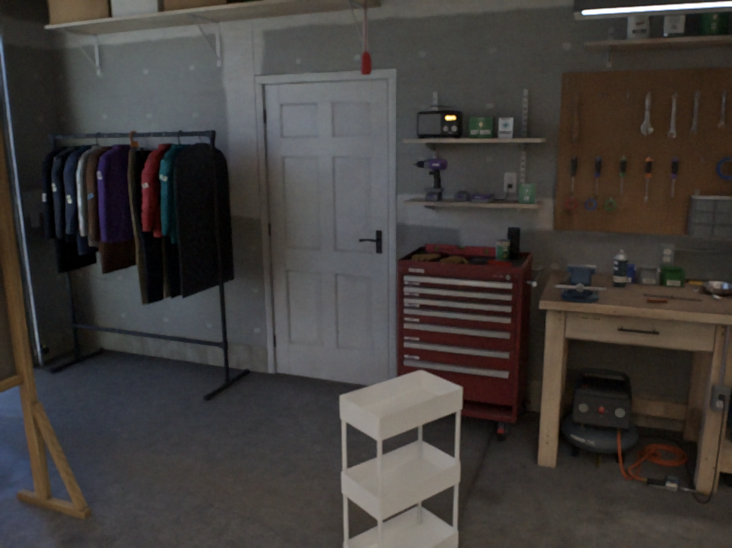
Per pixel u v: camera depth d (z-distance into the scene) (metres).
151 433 3.526
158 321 4.703
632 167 3.266
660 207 3.256
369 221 3.933
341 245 4.034
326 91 3.846
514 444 3.363
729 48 3.012
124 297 4.778
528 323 3.575
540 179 3.475
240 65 4.005
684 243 3.272
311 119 3.927
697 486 2.874
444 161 3.456
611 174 3.311
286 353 4.357
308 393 4.070
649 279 3.152
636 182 3.274
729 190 3.121
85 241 4.187
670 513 2.715
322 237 4.066
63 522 2.695
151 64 4.251
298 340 4.310
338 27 3.716
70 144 4.662
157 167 3.834
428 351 3.416
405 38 3.584
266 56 3.926
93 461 3.217
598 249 3.439
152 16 3.761
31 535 2.602
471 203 3.381
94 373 4.441
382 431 2.046
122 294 4.780
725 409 2.714
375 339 4.079
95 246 4.207
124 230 4.140
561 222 3.458
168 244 4.168
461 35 3.467
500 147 3.518
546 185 3.470
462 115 3.424
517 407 3.340
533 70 3.368
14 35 4.248
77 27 4.064
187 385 4.216
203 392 4.098
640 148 3.232
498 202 3.414
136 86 4.334
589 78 3.252
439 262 3.292
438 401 2.193
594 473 3.057
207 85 4.125
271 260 4.247
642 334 2.827
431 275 3.319
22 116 4.362
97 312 4.916
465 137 3.578
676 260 3.303
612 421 3.054
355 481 2.320
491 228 3.633
